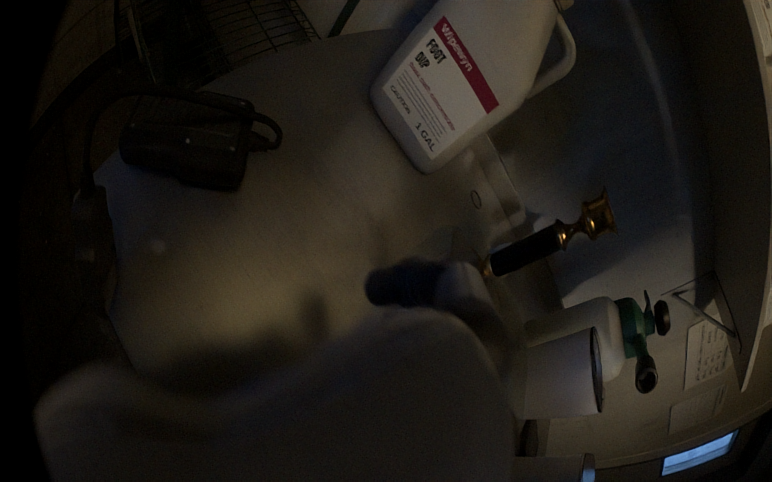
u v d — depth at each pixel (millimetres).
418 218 353
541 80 286
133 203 108
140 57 368
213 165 144
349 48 332
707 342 433
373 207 300
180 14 139
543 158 494
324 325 224
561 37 244
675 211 380
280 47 610
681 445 644
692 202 346
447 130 315
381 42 395
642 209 426
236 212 183
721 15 89
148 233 119
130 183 106
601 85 364
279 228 211
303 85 260
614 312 364
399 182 342
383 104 325
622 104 358
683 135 306
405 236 327
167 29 136
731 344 272
